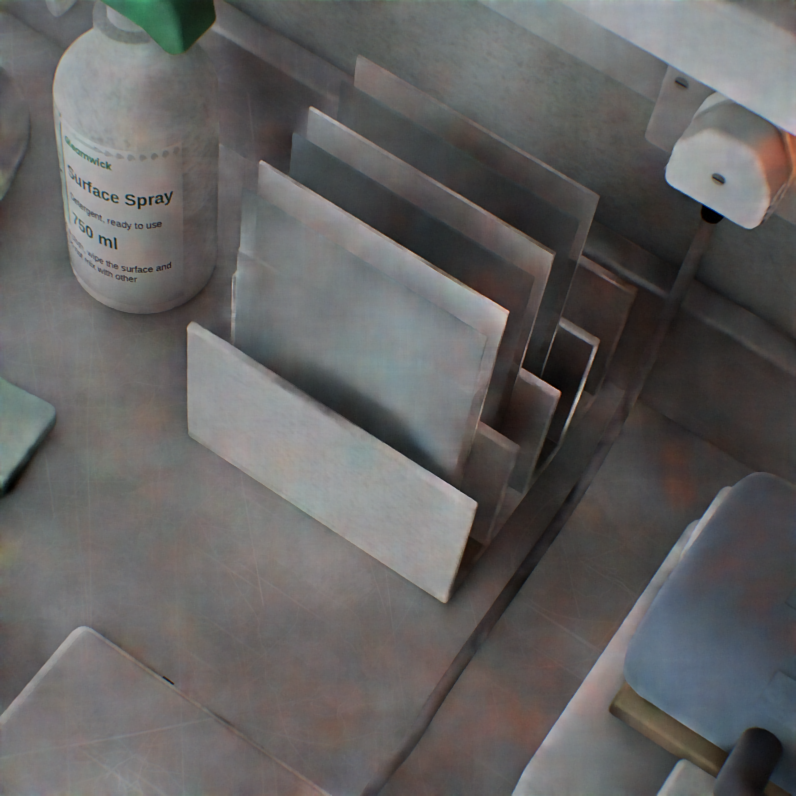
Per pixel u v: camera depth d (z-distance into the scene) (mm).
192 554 857
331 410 787
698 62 276
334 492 836
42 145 964
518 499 880
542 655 848
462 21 816
